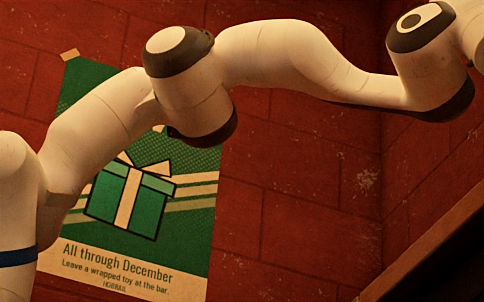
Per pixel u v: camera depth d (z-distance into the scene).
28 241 1.838
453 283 1.337
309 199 3.004
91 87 2.957
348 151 3.144
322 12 3.411
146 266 2.720
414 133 3.021
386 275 1.429
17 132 2.804
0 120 2.806
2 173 1.827
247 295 2.775
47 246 1.982
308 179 3.040
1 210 1.830
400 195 2.987
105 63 3.018
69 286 2.622
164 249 2.764
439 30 1.766
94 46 3.037
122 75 2.004
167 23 3.172
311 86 1.915
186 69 1.910
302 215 2.967
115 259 2.701
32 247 1.837
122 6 3.149
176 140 2.958
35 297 2.578
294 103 3.172
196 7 3.244
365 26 3.442
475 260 1.307
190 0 3.250
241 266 2.815
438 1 1.805
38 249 1.974
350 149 3.150
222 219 2.873
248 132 3.057
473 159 2.682
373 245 2.994
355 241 2.980
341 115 3.208
